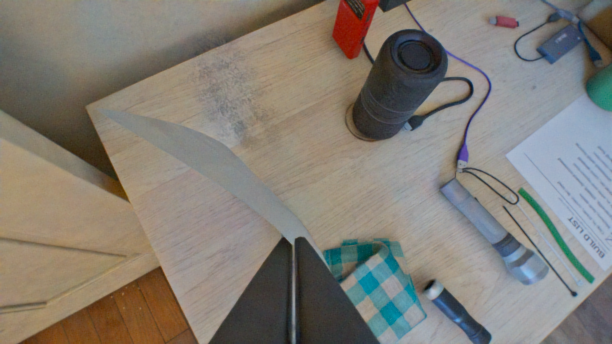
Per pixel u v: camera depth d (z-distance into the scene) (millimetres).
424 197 464
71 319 1010
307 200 448
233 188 149
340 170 467
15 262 505
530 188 484
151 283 1066
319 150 474
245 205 438
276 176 456
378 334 380
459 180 478
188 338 1023
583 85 560
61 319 996
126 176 437
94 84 543
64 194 404
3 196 343
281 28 542
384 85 365
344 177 464
